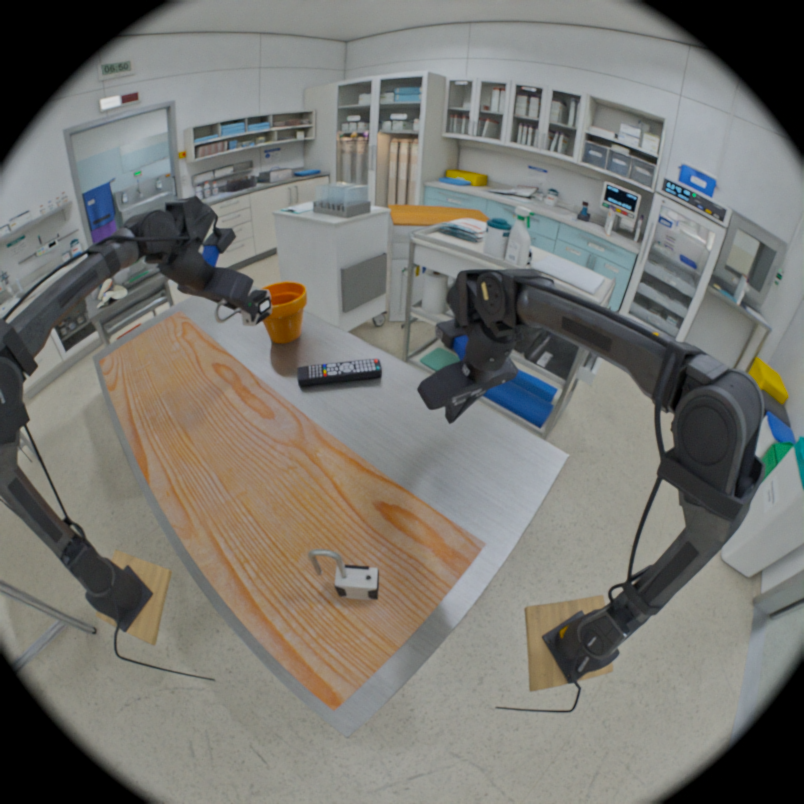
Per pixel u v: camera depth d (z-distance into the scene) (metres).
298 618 0.432
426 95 2.295
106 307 1.192
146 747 0.590
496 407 1.791
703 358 0.194
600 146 2.006
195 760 0.621
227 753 0.683
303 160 3.657
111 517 1.330
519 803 0.593
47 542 0.227
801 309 1.463
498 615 1.221
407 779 0.704
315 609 0.445
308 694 0.349
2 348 0.158
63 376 2.101
